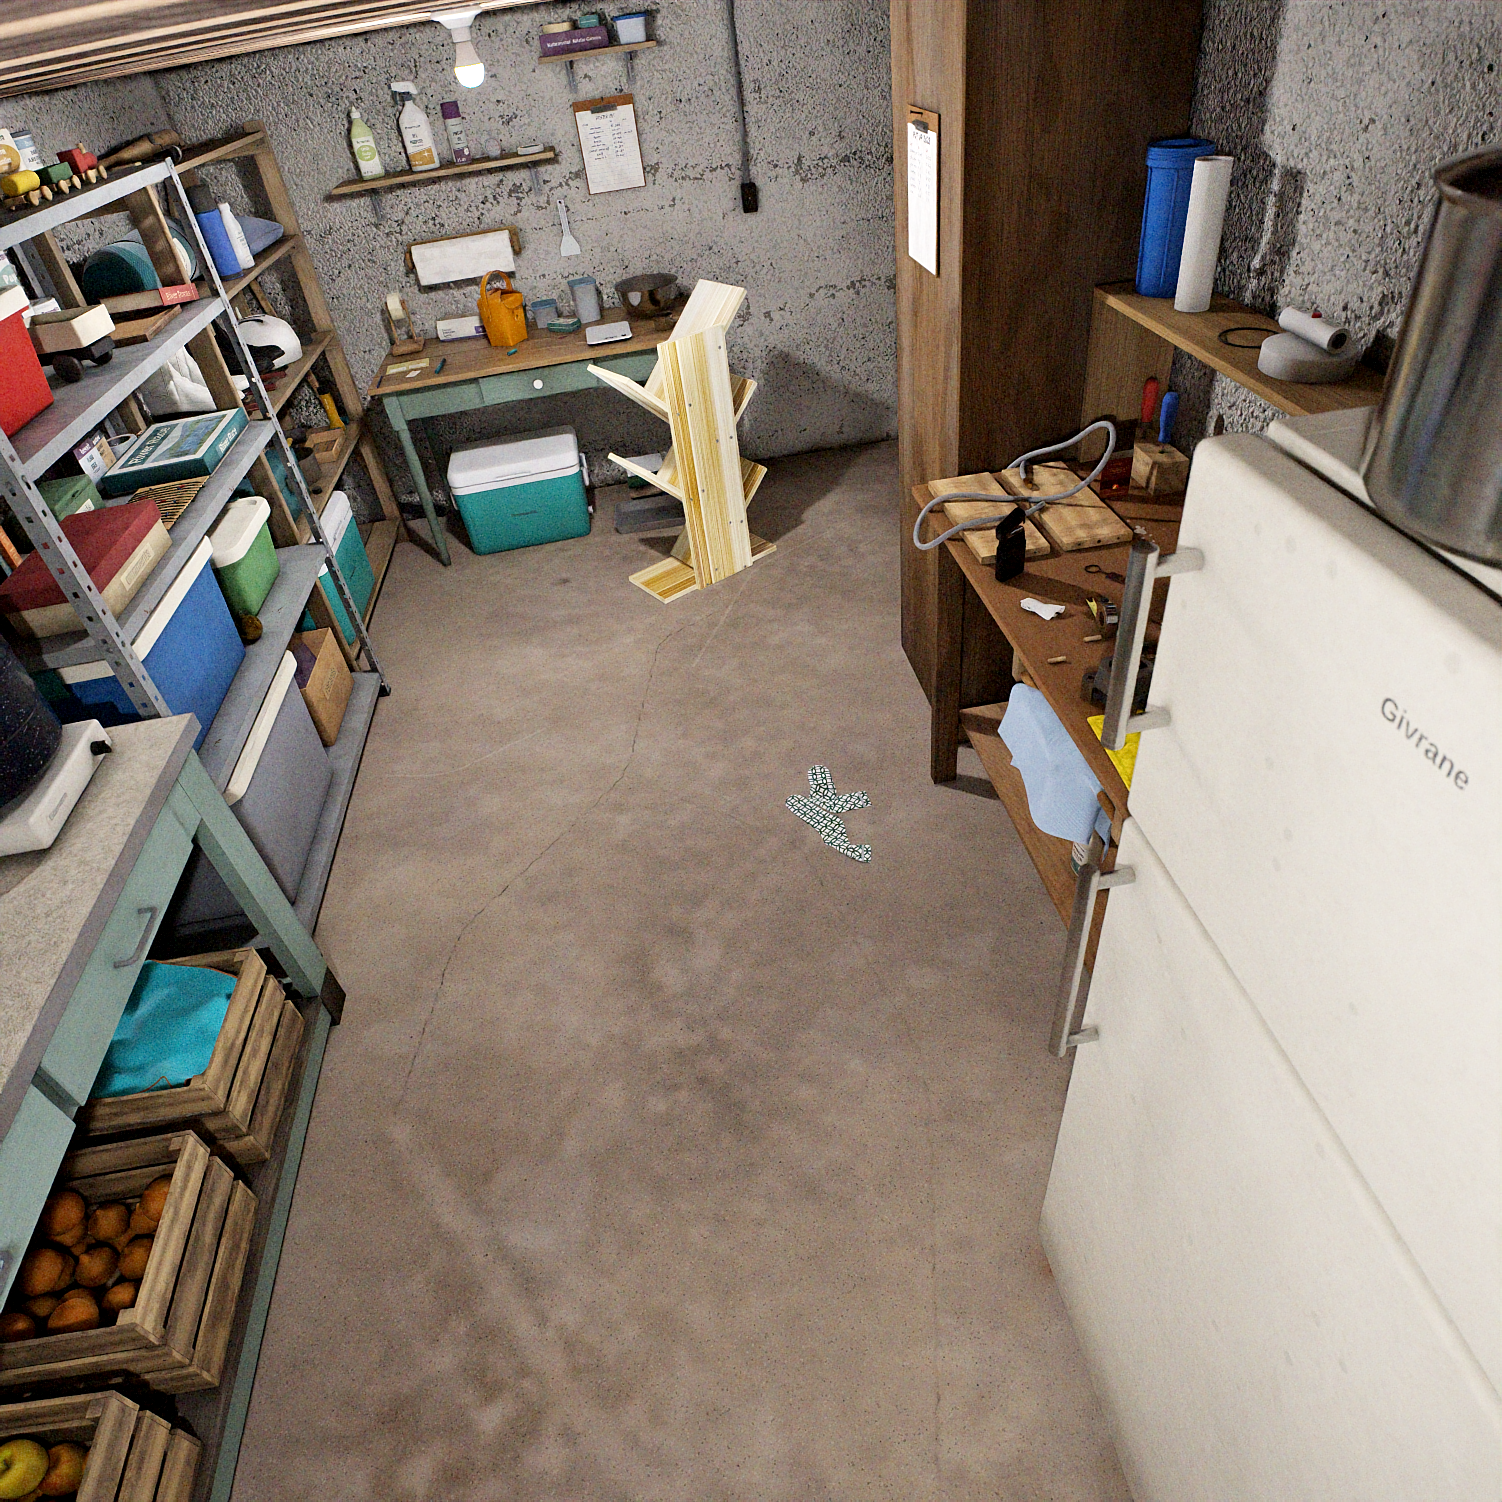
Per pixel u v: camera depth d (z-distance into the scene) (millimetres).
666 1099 2000
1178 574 807
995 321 2018
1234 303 1760
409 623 3671
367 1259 1802
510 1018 2203
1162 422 1952
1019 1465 1438
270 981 1984
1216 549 742
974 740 2436
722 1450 1500
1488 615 526
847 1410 1525
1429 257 537
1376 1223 676
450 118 3342
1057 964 2147
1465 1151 570
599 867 2547
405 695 3289
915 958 2205
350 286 3758
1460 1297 591
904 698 2958
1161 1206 1077
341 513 3400
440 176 3568
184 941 2367
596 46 3259
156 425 2594
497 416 4171
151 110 3194
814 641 3256
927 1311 1627
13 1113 1165
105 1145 1611
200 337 2559
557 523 4000
